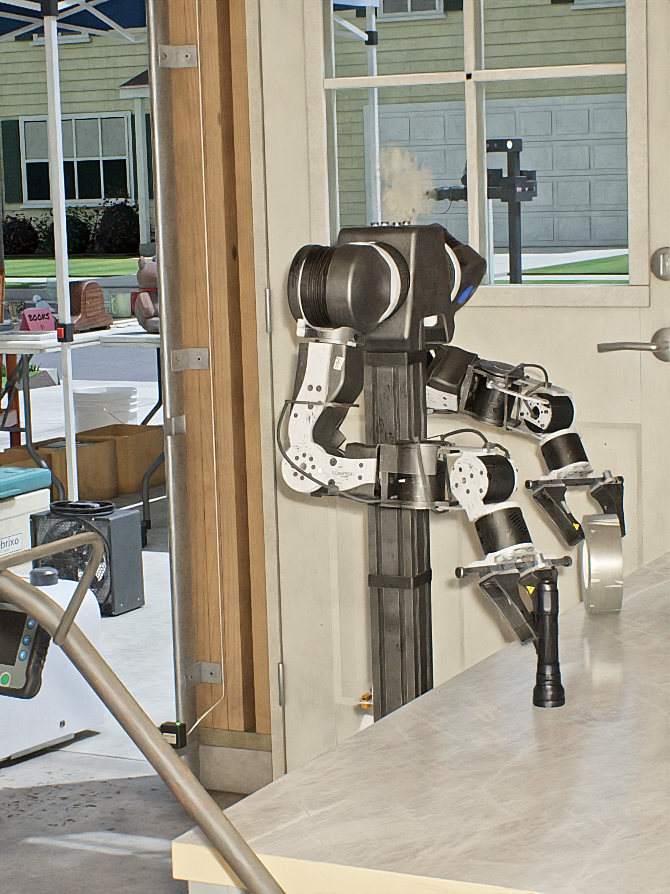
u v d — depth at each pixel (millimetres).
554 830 1874
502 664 2502
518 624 2316
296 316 2469
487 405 2869
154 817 4256
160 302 4240
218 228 4239
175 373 4270
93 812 4303
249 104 4166
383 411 2614
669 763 2070
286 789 2023
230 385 4276
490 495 2345
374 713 2677
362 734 2212
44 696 4732
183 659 4337
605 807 1936
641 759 2087
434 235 2595
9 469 6753
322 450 2431
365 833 1882
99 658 1606
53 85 6809
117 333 7587
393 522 2628
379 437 2621
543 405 2838
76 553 6282
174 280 4255
